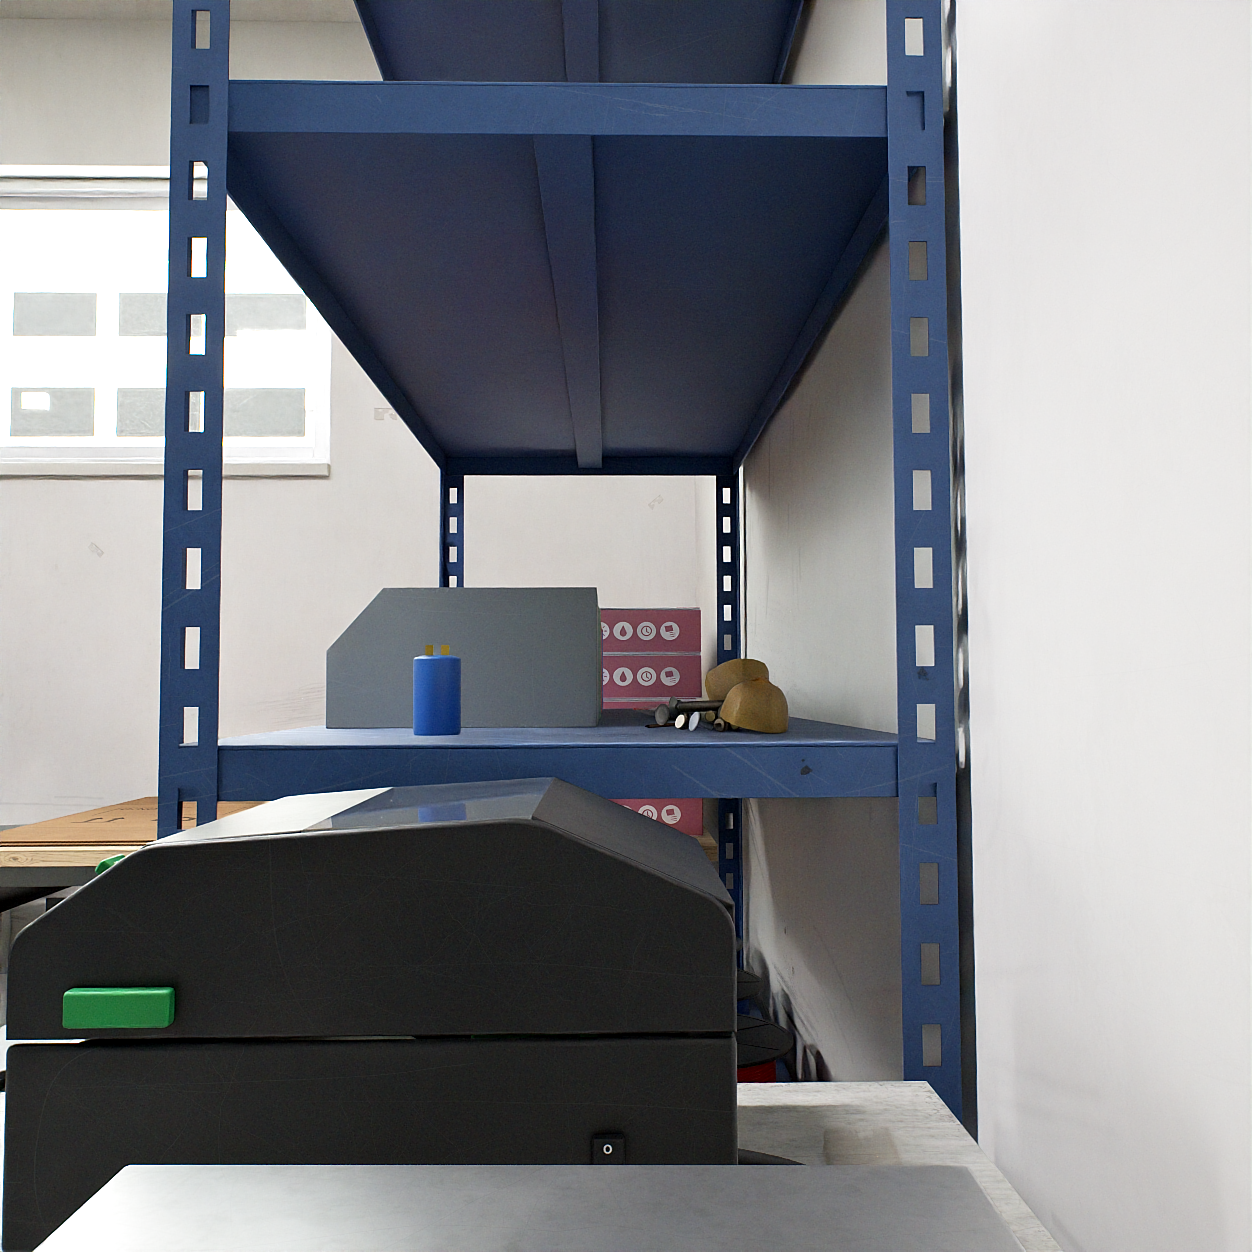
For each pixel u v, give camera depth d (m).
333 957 0.436
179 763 0.707
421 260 1.041
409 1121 0.434
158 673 2.937
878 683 0.966
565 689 1.010
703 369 1.402
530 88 0.740
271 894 0.437
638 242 1.001
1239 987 0.413
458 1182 0.286
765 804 1.665
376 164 0.850
